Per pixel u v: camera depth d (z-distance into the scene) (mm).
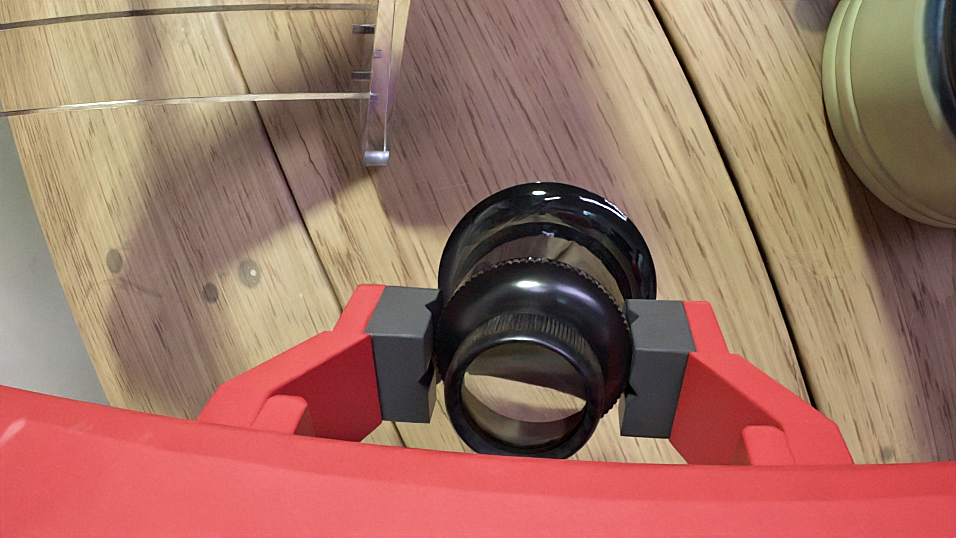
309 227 233
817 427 69
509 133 207
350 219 228
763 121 183
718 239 194
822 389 191
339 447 61
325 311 237
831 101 169
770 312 192
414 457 59
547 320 81
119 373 275
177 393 266
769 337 194
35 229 296
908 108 129
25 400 65
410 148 217
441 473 57
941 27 112
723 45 183
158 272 258
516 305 87
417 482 56
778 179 185
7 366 253
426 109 214
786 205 186
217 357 255
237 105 234
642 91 193
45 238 277
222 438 61
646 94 193
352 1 214
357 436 97
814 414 72
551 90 201
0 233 273
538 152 206
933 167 132
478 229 115
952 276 172
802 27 175
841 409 190
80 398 287
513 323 80
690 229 196
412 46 211
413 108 215
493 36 203
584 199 111
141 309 264
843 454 65
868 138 155
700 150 191
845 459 64
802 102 179
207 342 256
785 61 178
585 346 81
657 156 195
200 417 74
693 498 52
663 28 197
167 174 248
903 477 52
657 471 57
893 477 52
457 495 54
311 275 236
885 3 133
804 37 175
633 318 97
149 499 53
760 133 184
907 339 180
